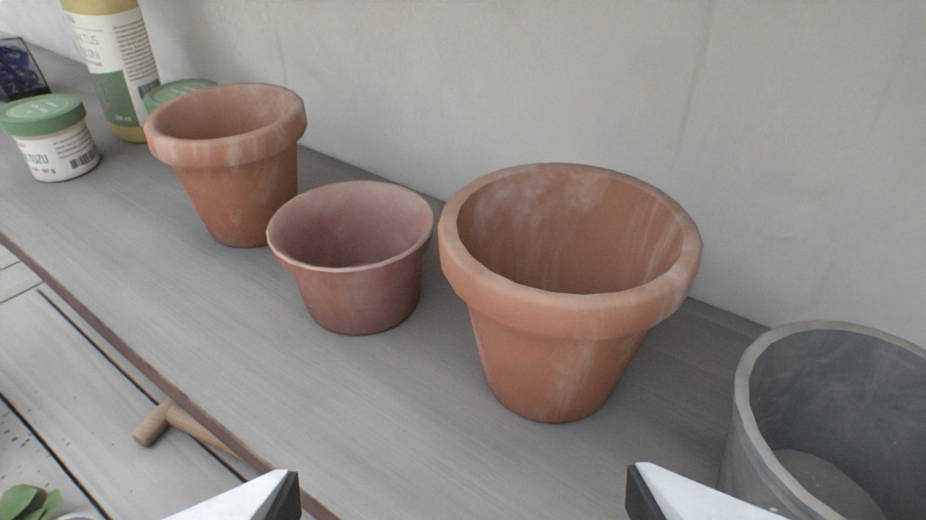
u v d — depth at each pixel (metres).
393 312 0.284
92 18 0.394
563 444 0.239
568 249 0.262
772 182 0.263
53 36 0.661
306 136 0.458
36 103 0.405
